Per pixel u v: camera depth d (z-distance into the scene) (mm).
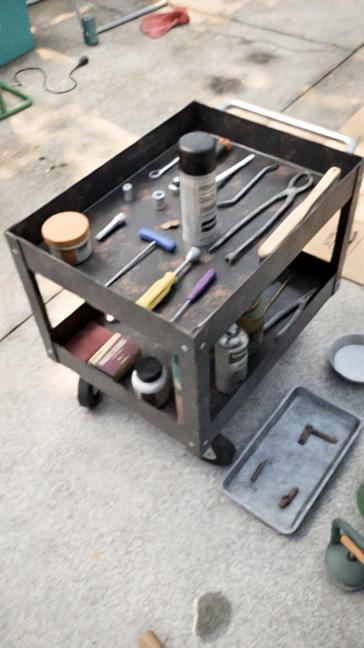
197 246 1084
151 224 1133
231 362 1129
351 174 1104
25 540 1165
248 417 1332
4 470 1270
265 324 1318
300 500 1192
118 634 1044
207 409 1028
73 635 1046
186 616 1060
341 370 1392
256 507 1187
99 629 1051
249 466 1248
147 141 1234
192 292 990
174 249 1075
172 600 1078
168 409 1192
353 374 1383
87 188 1147
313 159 1205
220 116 1287
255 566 1113
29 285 1105
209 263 1052
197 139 958
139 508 1199
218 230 1112
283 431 1301
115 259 1070
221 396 1208
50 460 1281
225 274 1031
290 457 1258
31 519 1194
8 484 1248
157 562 1125
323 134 1221
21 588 1104
